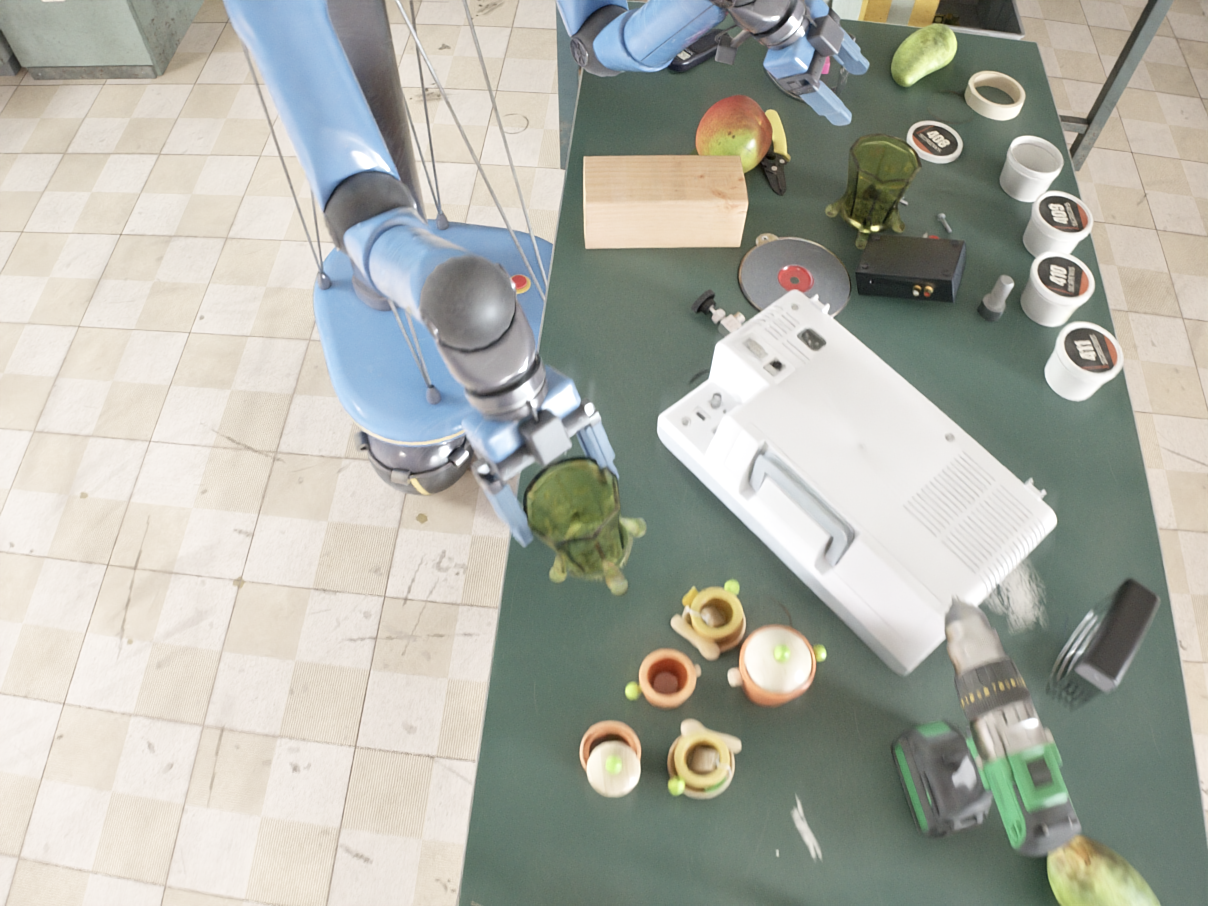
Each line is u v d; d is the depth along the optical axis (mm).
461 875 868
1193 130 2532
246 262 2277
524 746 928
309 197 2380
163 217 2358
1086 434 1098
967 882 857
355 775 1688
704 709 945
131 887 1583
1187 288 2238
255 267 2268
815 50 1016
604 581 1012
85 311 2212
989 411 1113
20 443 2032
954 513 898
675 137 1339
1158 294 2227
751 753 923
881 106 1377
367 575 1878
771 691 884
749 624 988
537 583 1011
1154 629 977
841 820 889
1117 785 897
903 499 903
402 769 1694
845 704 945
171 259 2287
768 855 875
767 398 959
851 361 982
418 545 1910
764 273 1206
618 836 885
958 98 1390
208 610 1842
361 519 1938
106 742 1710
